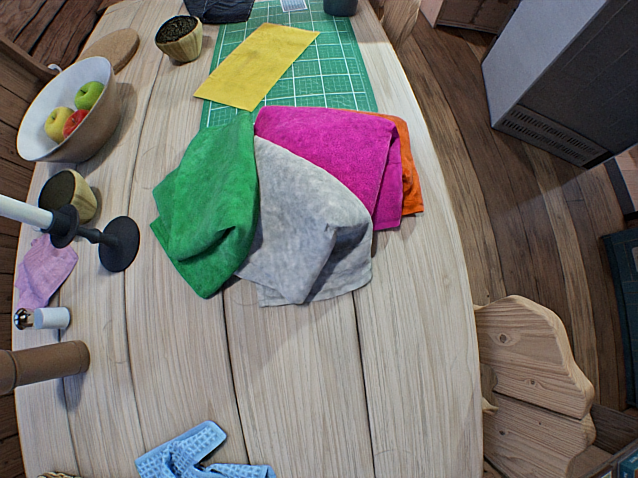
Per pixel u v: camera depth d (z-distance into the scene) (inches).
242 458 10.20
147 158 13.92
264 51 15.68
